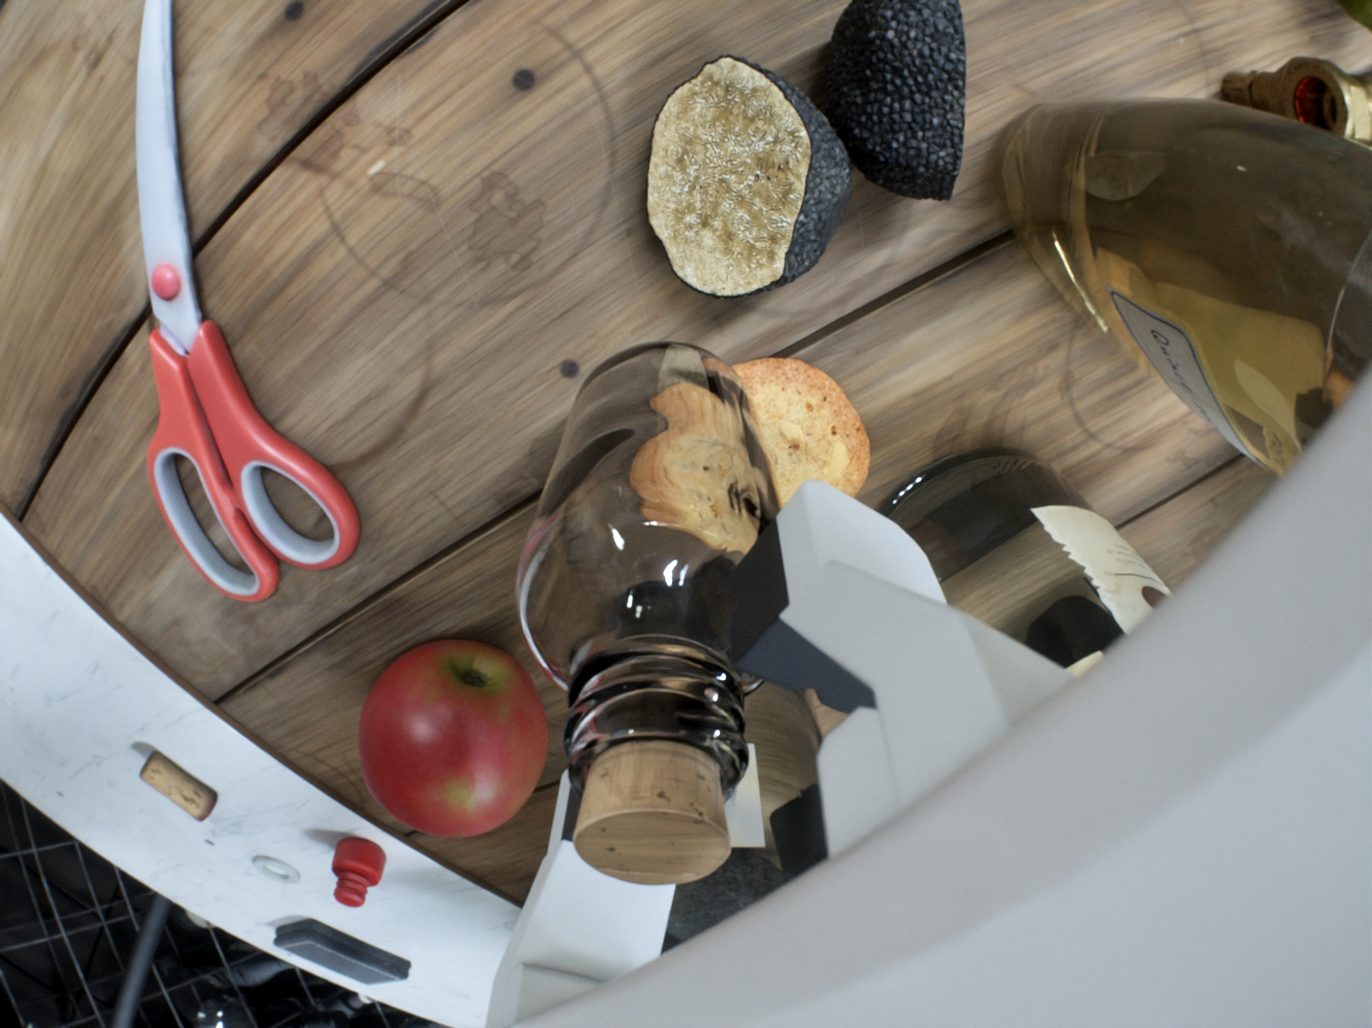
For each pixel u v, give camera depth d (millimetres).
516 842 329
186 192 139
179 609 225
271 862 333
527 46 130
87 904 587
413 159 144
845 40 115
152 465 174
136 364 165
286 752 280
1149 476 212
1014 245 164
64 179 126
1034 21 127
